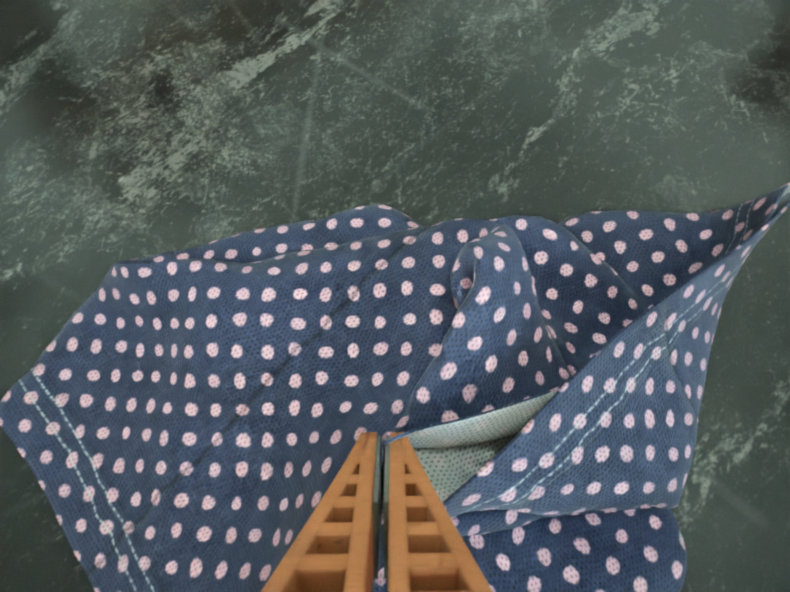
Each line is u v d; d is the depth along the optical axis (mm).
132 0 277
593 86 240
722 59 241
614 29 251
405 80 247
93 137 246
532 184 223
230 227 224
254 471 178
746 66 238
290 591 77
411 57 252
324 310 184
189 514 176
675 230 202
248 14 268
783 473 178
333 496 100
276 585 76
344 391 175
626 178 222
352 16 263
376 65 251
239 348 180
